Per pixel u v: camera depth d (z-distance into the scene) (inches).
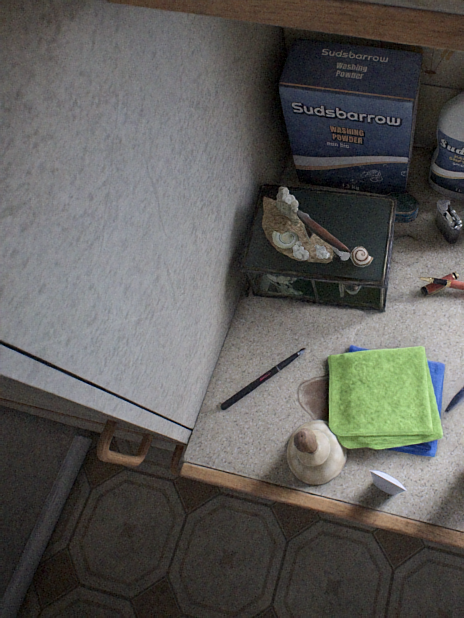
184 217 23.24
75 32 14.62
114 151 17.38
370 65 28.65
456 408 29.14
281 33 31.11
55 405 23.28
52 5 13.63
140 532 58.46
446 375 29.99
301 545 57.45
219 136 25.26
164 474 61.14
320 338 31.19
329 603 54.96
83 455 61.69
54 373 16.58
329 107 28.79
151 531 58.48
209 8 14.50
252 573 56.38
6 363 14.49
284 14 14.10
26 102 13.39
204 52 22.20
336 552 57.05
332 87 27.98
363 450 28.27
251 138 29.50
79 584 56.35
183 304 24.83
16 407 41.99
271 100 31.59
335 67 28.65
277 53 31.07
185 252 24.00
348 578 55.93
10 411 49.36
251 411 29.37
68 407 22.19
